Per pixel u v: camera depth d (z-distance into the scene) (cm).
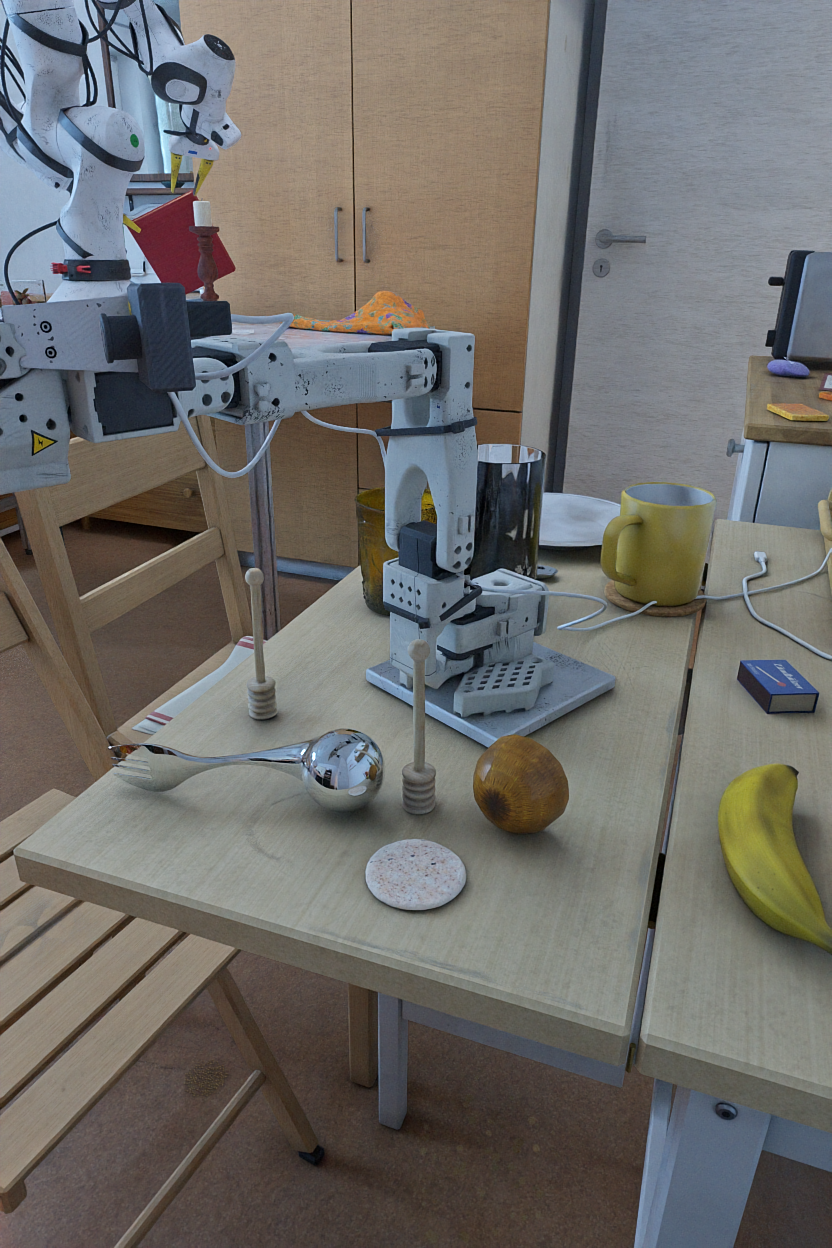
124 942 78.9
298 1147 105.3
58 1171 104.2
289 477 268.8
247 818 49.8
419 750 49.1
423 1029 123.6
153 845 47.5
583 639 72.5
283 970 133.1
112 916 81.8
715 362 250.1
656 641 72.2
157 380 29.8
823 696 63.9
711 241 238.2
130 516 313.2
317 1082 115.6
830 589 83.5
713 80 223.4
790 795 48.2
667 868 46.4
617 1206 101.3
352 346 47.9
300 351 44.5
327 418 256.1
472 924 42.3
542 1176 104.5
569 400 286.6
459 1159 106.2
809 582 85.1
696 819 50.1
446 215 221.4
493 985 38.9
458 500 50.8
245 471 43.1
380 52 211.5
